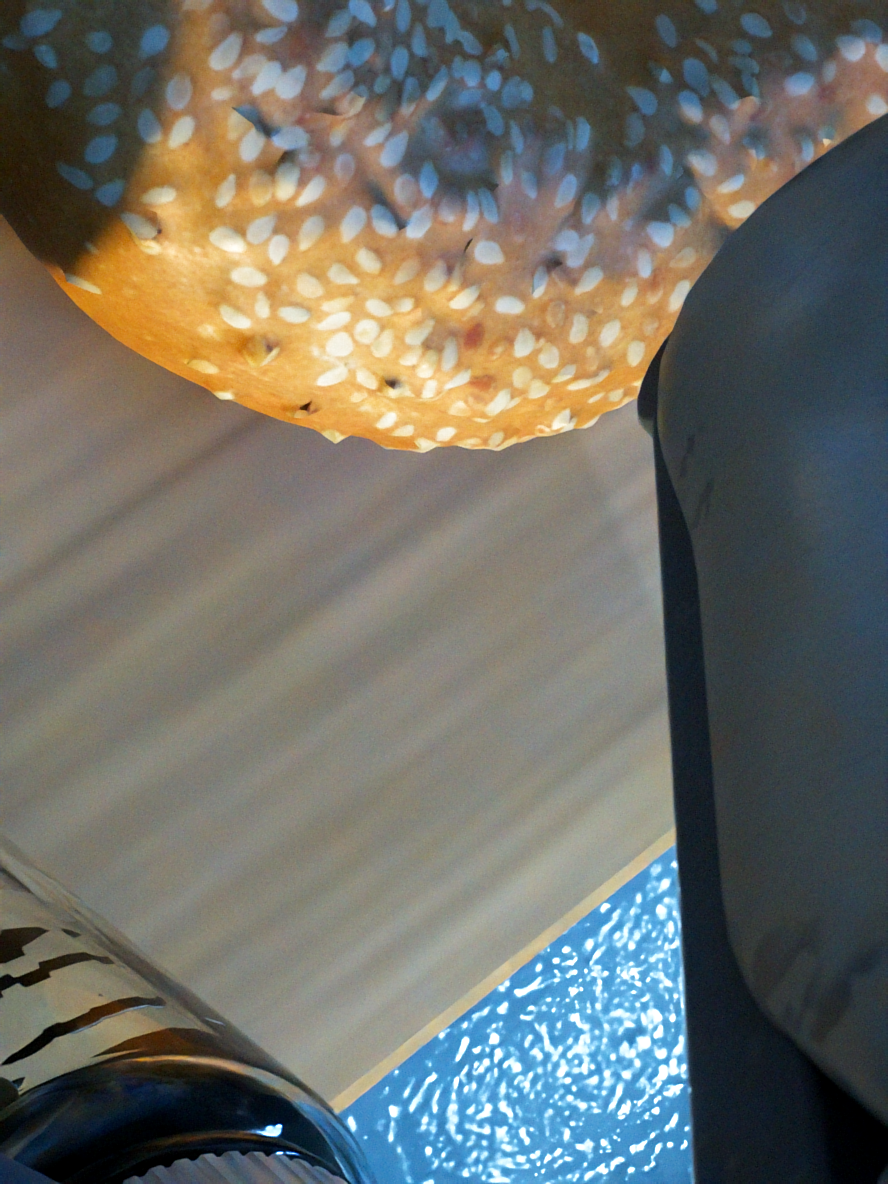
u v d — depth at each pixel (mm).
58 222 165
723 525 62
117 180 160
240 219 162
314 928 210
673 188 176
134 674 196
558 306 174
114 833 199
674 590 64
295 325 169
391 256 166
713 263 70
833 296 63
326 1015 213
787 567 58
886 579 55
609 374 182
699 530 63
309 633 203
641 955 1456
